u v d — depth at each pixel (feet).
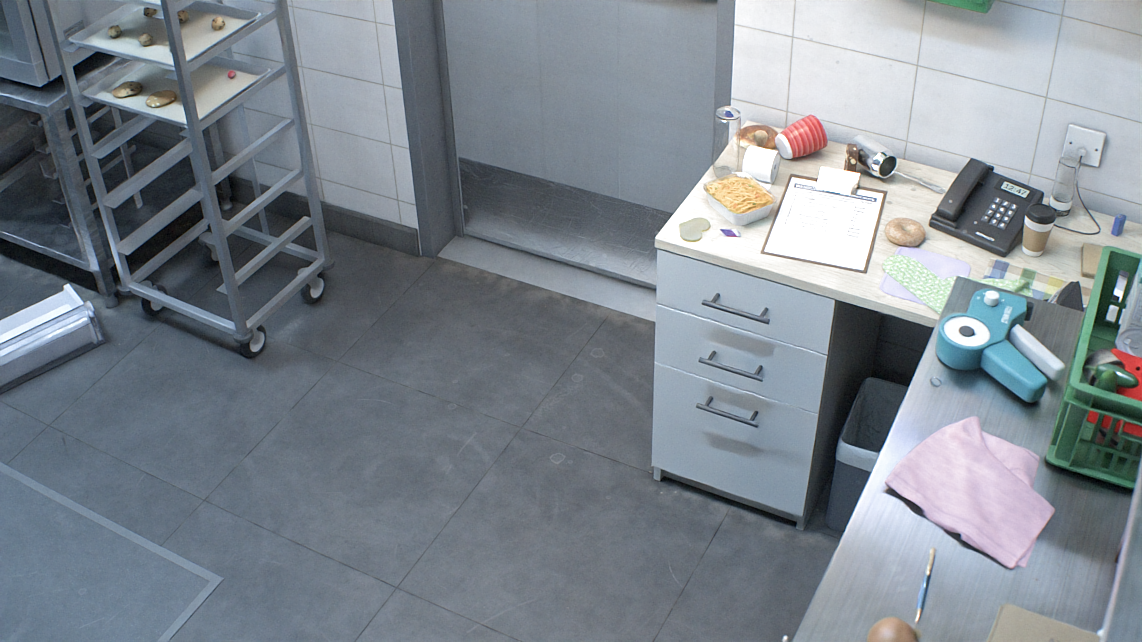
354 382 11.209
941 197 8.814
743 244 8.443
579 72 10.911
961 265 8.169
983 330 6.665
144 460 10.520
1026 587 5.477
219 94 10.326
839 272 8.165
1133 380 5.660
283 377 11.298
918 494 5.922
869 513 5.890
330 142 12.322
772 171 8.923
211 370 11.411
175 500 10.145
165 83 10.555
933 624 5.357
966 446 6.097
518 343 11.539
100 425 10.880
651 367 11.211
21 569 9.570
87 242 11.686
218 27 10.039
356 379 11.240
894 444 6.239
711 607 9.117
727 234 8.509
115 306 12.230
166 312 12.117
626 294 12.017
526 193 12.091
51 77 10.768
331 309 12.041
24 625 9.126
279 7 10.150
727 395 9.096
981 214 8.418
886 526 5.820
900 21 8.612
